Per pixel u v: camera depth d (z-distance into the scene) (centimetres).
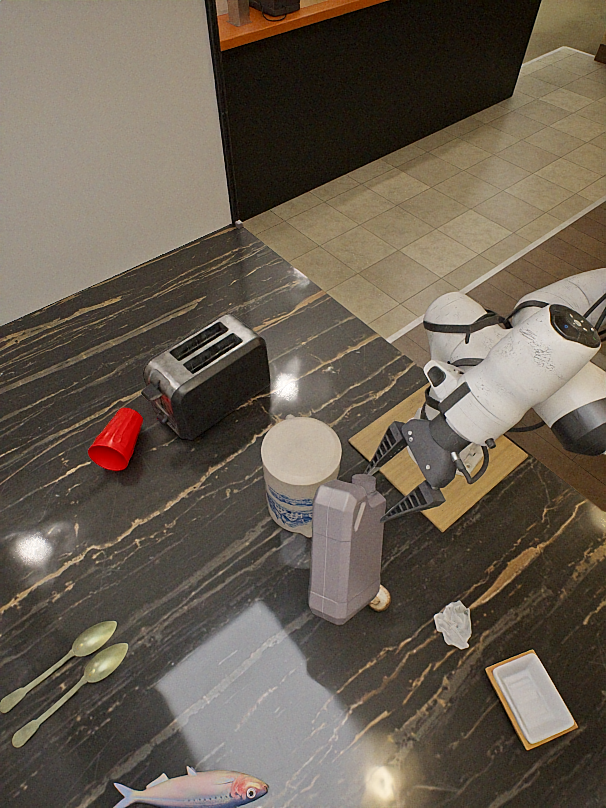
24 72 112.8
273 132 272.7
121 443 113.3
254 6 245.8
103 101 126.4
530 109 381.7
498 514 111.3
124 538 108.1
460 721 88.4
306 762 85.0
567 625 97.7
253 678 92.3
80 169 132.9
